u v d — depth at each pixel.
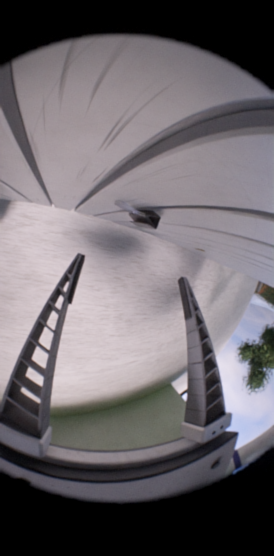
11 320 0.405
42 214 0.358
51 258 0.414
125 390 1.023
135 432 0.821
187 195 0.068
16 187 0.127
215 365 0.052
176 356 1.158
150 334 0.777
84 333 0.567
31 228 0.356
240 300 1.804
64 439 0.552
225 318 1.593
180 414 1.077
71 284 0.067
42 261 0.404
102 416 1.018
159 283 0.653
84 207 0.235
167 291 0.700
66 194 0.150
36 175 0.095
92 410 1.013
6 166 0.060
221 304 1.233
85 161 0.058
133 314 0.649
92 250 0.465
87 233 0.439
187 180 0.051
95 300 0.534
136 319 0.671
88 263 0.474
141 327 0.713
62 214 0.385
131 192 0.097
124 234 0.495
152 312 0.706
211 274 0.876
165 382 1.488
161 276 0.643
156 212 0.137
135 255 0.543
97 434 0.737
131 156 0.062
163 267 0.629
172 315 0.806
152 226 0.140
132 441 0.680
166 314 0.771
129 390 1.063
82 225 0.423
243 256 0.167
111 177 0.092
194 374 0.053
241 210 0.055
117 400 1.093
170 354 1.057
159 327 0.790
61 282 0.067
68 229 0.408
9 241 0.335
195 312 0.074
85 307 0.526
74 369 0.627
